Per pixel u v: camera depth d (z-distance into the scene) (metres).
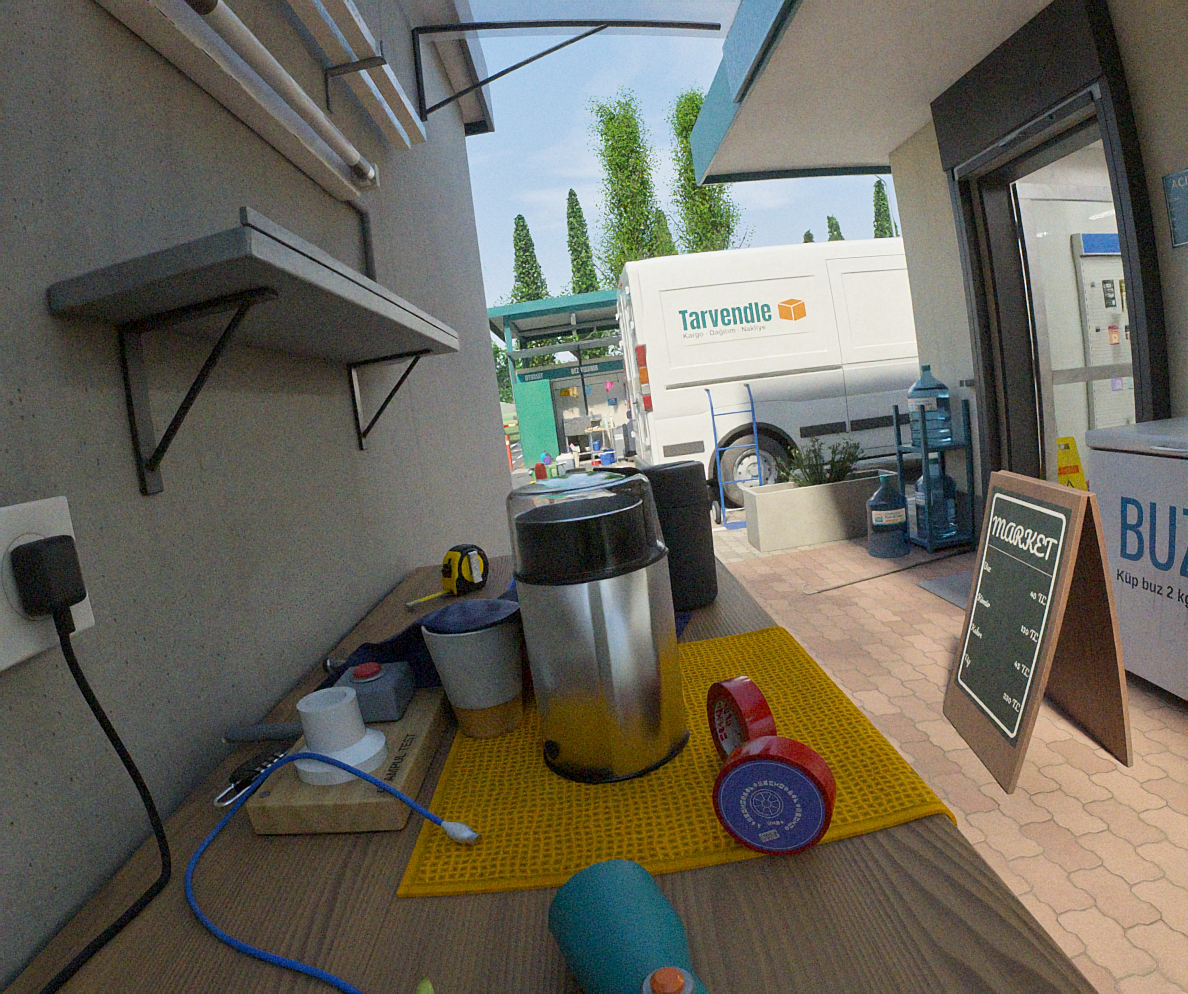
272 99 0.676
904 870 0.283
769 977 0.237
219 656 0.546
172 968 0.260
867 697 2.190
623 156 25.335
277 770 0.422
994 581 1.748
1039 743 1.665
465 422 2.019
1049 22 2.077
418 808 0.372
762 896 0.288
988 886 0.257
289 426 0.769
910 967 0.225
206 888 0.326
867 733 0.412
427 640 0.483
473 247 2.685
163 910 0.304
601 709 0.403
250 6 0.690
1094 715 1.579
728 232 26.116
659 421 5.876
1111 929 0.974
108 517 0.423
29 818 0.296
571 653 0.400
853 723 0.429
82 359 0.406
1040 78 2.242
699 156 4.029
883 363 5.855
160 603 0.472
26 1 0.322
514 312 14.173
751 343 5.823
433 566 1.187
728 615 0.708
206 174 0.596
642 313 5.781
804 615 3.119
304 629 0.735
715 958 0.254
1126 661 1.830
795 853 0.307
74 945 0.268
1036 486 1.564
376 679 0.500
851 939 0.248
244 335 0.609
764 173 4.225
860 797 0.347
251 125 0.688
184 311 0.448
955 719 1.866
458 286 2.188
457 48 2.241
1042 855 1.237
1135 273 2.036
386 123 1.235
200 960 0.267
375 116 1.193
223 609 0.567
